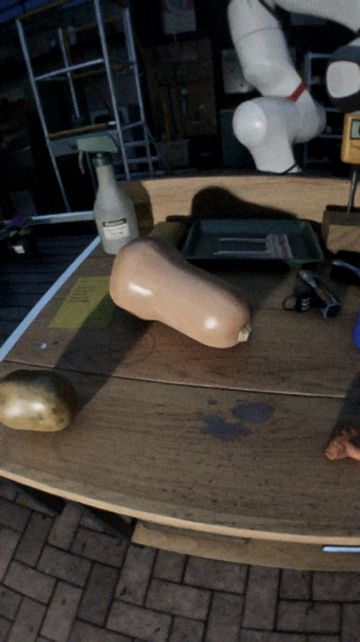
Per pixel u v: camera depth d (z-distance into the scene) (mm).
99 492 268
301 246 573
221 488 261
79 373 389
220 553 728
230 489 259
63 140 2035
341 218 510
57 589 809
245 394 338
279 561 689
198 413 326
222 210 646
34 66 4098
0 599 768
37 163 2611
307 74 3566
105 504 260
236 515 241
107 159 520
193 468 280
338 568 643
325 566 655
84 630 707
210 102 4172
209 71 3836
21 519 1004
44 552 908
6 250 1111
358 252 512
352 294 450
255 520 235
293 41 3281
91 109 4553
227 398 337
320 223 612
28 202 4470
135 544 833
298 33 3183
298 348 380
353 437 267
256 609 727
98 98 4401
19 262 1037
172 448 298
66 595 794
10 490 1097
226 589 787
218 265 535
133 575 845
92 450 304
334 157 3725
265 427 304
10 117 4694
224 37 3449
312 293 410
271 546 723
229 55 3540
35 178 2807
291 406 318
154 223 703
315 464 265
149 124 4616
